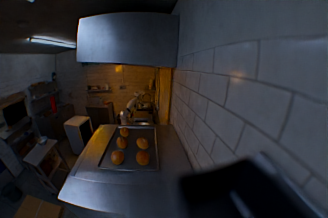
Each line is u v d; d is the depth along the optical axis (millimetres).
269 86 166
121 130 796
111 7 821
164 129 936
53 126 2014
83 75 2839
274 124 155
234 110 280
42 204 675
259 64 184
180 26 735
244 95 242
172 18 744
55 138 2058
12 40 463
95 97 3062
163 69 1612
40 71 1859
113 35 730
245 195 107
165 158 619
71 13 687
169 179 481
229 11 234
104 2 693
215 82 372
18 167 904
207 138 425
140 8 925
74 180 376
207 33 388
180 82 793
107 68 2908
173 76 1001
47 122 1882
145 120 1927
